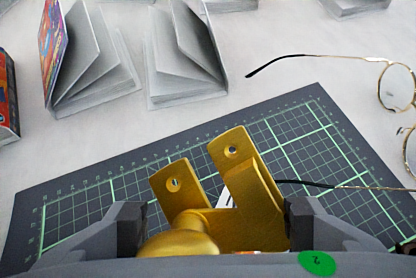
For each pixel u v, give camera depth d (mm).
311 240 115
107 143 259
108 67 269
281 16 391
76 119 275
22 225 213
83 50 264
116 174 238
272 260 79
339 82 315
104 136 264
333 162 250
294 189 234
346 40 361
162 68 254
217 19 383
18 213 218
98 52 248
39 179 236
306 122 276
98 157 250
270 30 371
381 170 246
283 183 237
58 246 97
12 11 380
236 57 336
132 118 277
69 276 76
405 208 227
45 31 285
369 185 238
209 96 295
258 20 384
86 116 277
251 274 74
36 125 269
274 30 371
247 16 389
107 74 294
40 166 244
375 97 302
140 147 254
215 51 326
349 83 314
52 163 245
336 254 82
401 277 76
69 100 275
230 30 369
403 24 386
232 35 362
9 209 222
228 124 272
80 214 217
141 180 235
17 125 262
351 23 384
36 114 277
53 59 248
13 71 306
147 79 308
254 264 77
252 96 298
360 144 262
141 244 119
